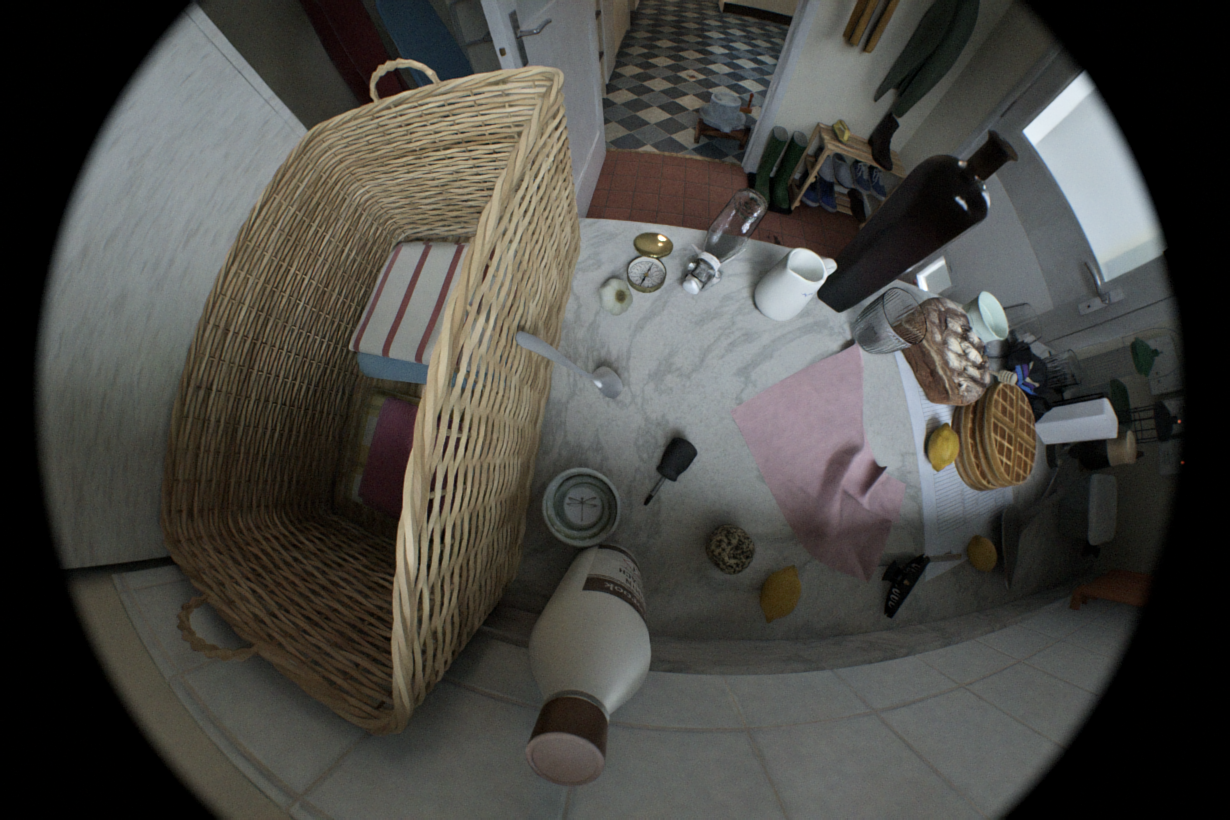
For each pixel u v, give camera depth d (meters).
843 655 0.249
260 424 0.248
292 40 0.309
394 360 0.351
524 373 0.265
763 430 0.358
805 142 1.165
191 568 0.119
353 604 0.194
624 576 0.237
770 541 0.331
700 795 0.111
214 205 0.153
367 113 0.212
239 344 0.213
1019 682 0.108
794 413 0.360
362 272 0.375
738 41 2.016
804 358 0.374
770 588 0.291
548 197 0.245
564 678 0.123
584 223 0.435
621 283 0.371
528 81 0.201
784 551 0.327
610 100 1.762
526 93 0.213
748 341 0.383
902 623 0.286
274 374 0.262
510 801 0.097
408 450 0.341
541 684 0.130
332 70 0.470
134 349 0.106
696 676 0.249
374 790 0.074
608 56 1.501
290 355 0.300
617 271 0.413
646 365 0.384
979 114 0.506
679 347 0.386
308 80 0.422
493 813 0.086
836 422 0.352
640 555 0.338
